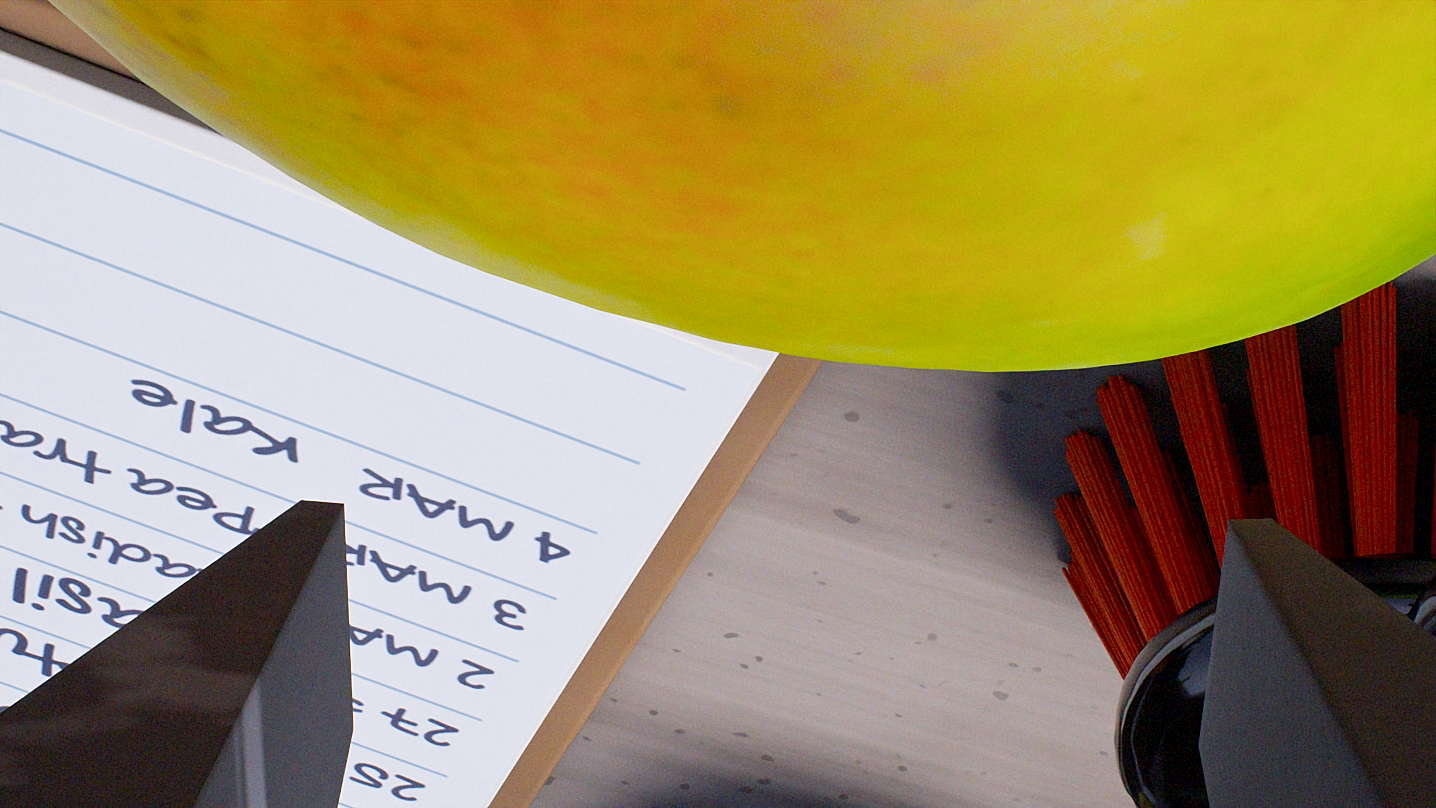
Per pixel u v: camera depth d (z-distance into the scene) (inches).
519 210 9.24
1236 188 9.17
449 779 19.37
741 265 9.29
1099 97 8.67
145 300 16.69
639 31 8.41
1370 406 15.26
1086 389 16.34
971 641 18.00
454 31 8.54
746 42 8.41
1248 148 9.03
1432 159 9.52
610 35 8.43
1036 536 17.24
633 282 9.56
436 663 18.54
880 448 16.96
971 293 9.39
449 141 8.99
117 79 15.71
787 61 8.46
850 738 18.87
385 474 17.36
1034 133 8.73
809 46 8.41
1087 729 18.39
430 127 8.96
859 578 17.78
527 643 18.23
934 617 17.91
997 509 17.14
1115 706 18.19
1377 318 15.35
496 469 17.16
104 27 9.59
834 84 8.52
